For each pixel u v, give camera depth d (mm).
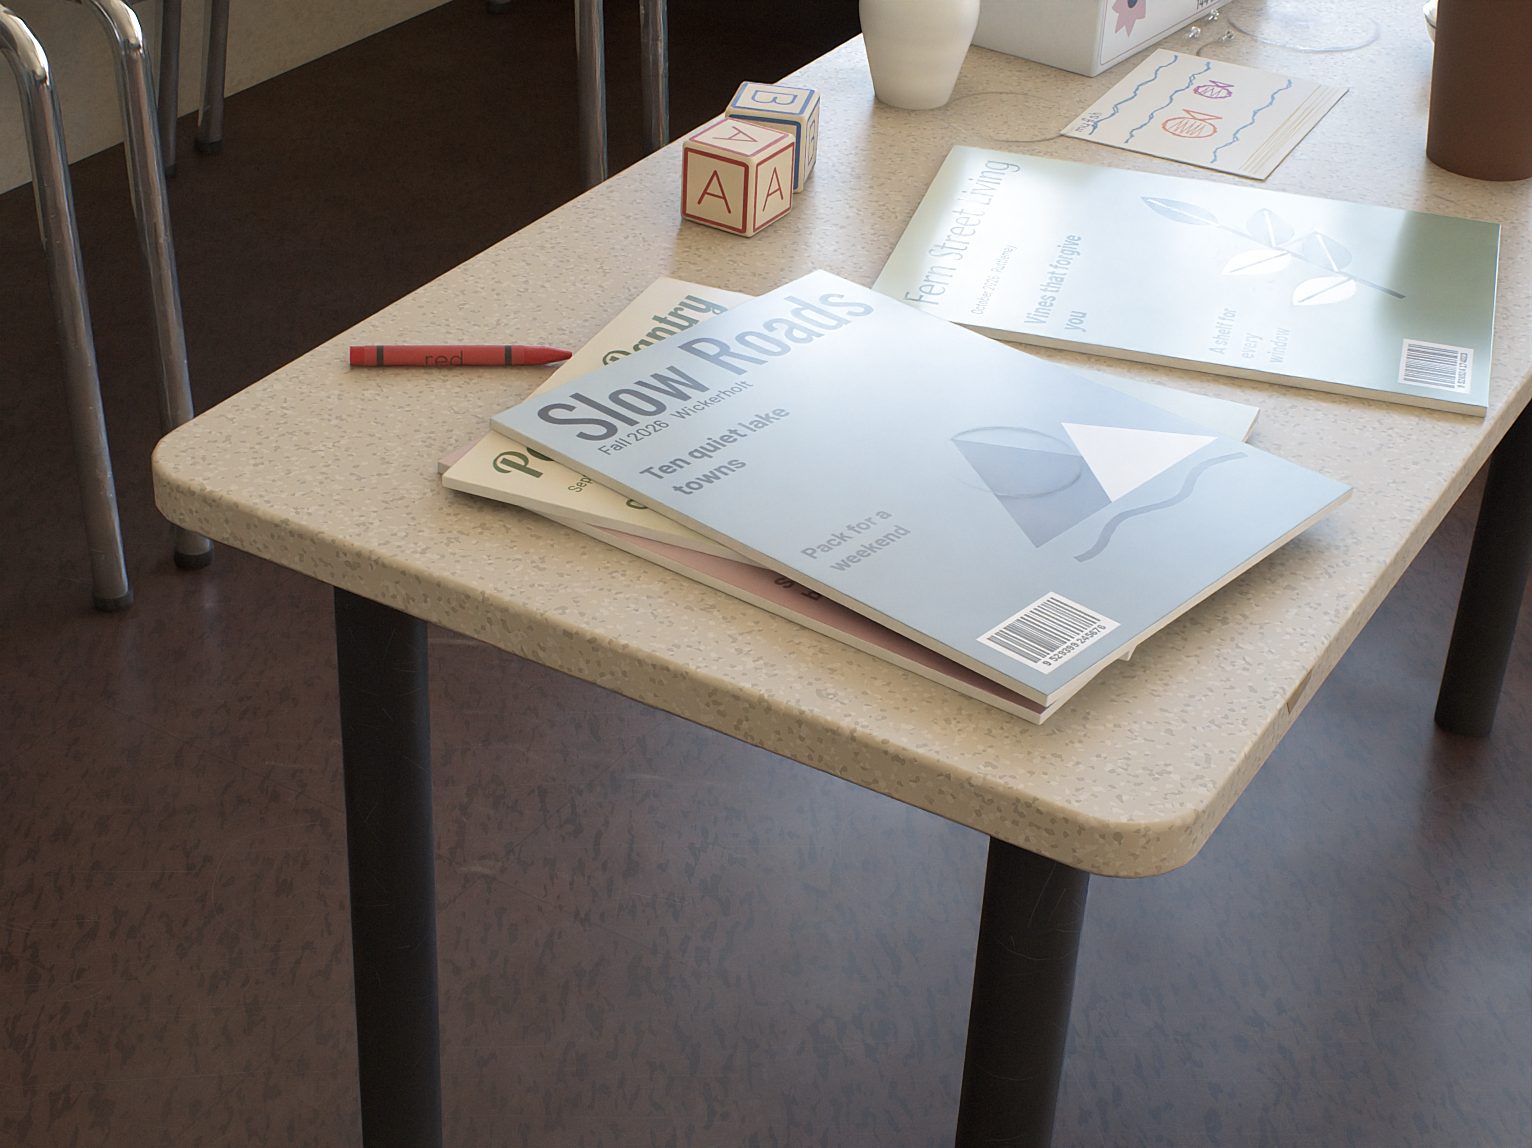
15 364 2005
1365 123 1344
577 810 1544
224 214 2266
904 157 1277
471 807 1542
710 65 2637
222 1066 1342
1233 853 1537
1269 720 868
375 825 1084
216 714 1613
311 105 2494
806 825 1542
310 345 2055
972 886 1498
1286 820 1567
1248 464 988
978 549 924
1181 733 856
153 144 1611
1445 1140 1335
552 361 1063
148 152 1611
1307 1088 1364
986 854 1525
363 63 2598
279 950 1423
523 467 971
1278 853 1539
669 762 1591
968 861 1519
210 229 2237
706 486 955
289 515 952
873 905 1479
